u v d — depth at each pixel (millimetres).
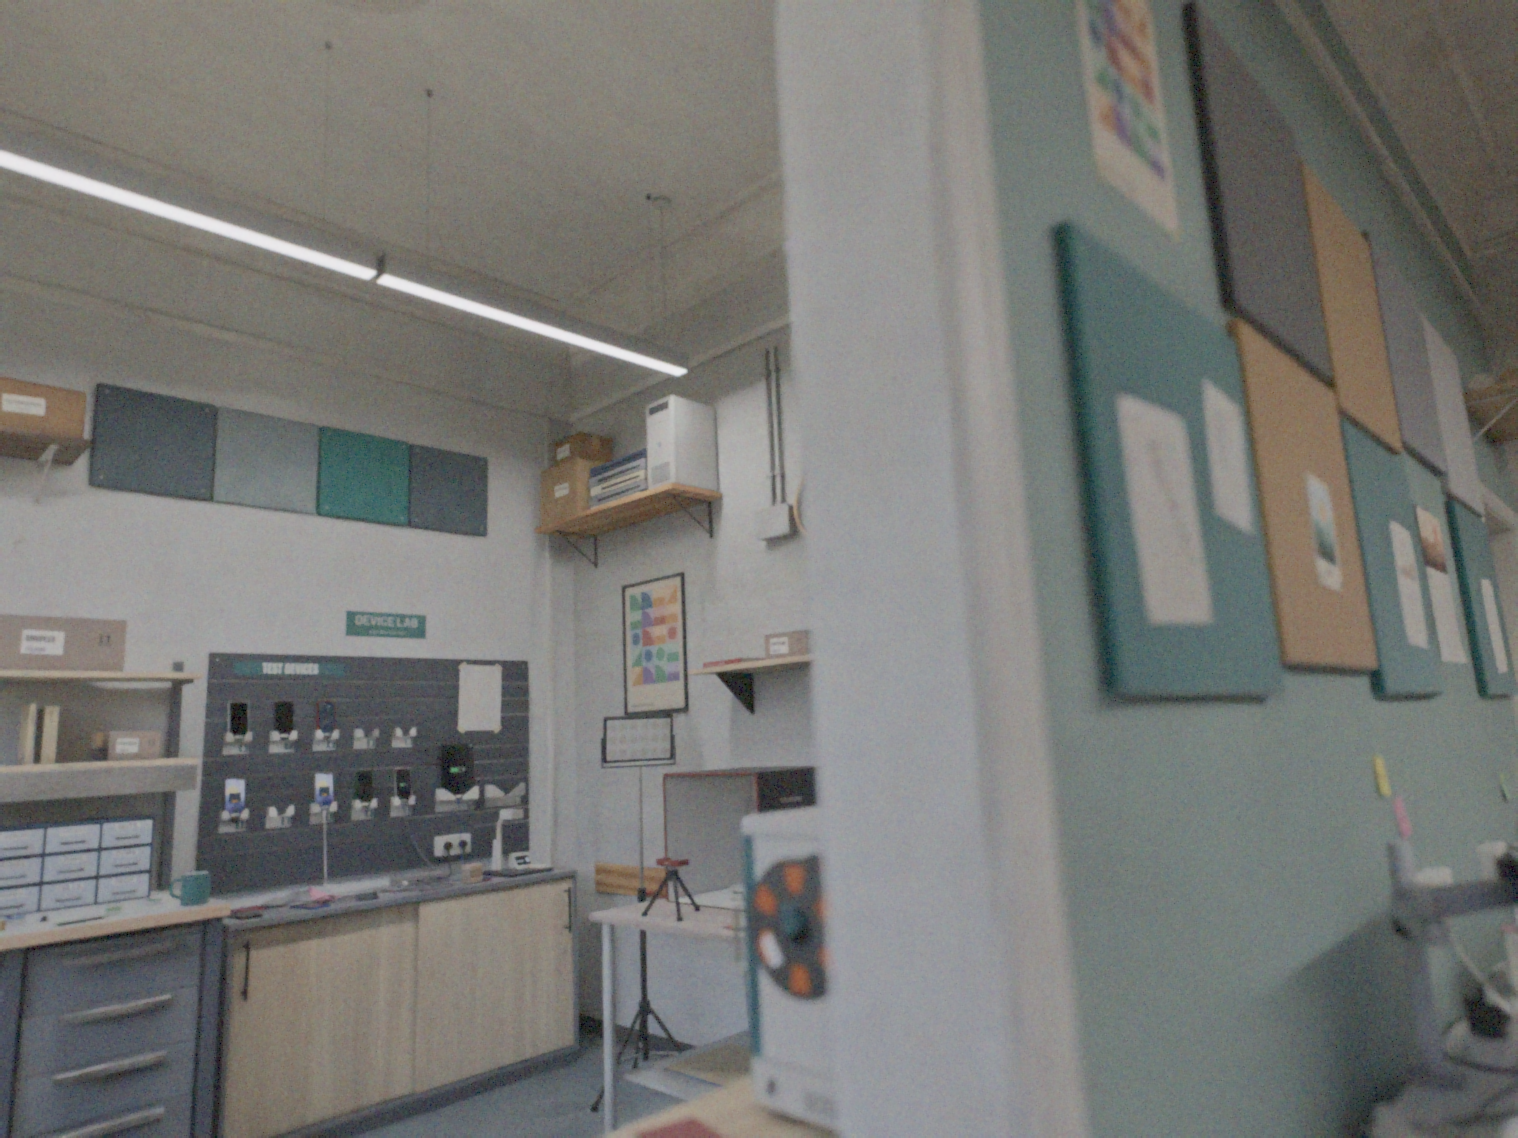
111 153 3571
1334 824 1663
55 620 3182
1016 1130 855
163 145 3570
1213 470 1418
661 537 4487
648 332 4703
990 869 894
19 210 3492
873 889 986
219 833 3615
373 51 3143
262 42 3084
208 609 3724
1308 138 2374
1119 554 1141
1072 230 1191
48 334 3494
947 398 977
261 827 3720
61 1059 2730
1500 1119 1422
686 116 3535
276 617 3896
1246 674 1388
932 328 998
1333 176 2522
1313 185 2209
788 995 1398
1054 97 1282
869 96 1090
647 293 4665
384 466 4290
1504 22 3274
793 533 3869
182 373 3790
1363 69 3079
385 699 4149
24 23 2970
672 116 3532
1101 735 1093
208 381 3853
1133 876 1095
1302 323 1941
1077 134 1319
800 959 1388
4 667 3066
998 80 1166
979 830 906
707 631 4202
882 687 1001
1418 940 1604
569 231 4280
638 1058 3953
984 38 1156
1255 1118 1230
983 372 992
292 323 4130
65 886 3108
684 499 4204
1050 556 1073
